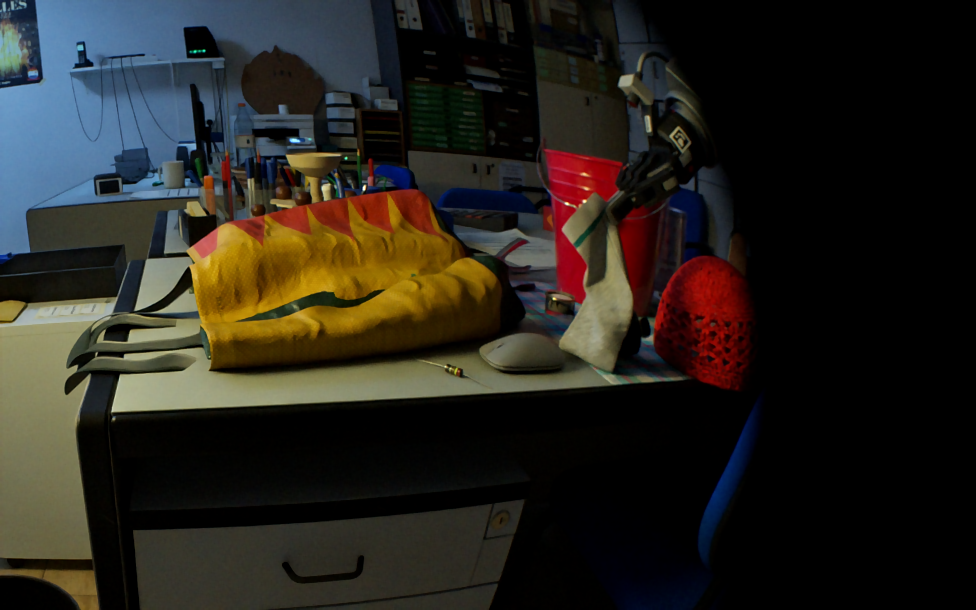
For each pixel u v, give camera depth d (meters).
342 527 0.555
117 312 0.801
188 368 0.605
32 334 1.219
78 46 3.199
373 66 3.084
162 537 0.584
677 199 1.873
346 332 0.562
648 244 0.552
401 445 0.610
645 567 0.516
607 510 0.642
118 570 0.588
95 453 0.539
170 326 0.725
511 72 2.590
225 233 0.754
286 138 2.932
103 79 3.378
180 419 0.516
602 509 0.648
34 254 1.567
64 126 3.526
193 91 2.220
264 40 3.140
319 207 0.770
